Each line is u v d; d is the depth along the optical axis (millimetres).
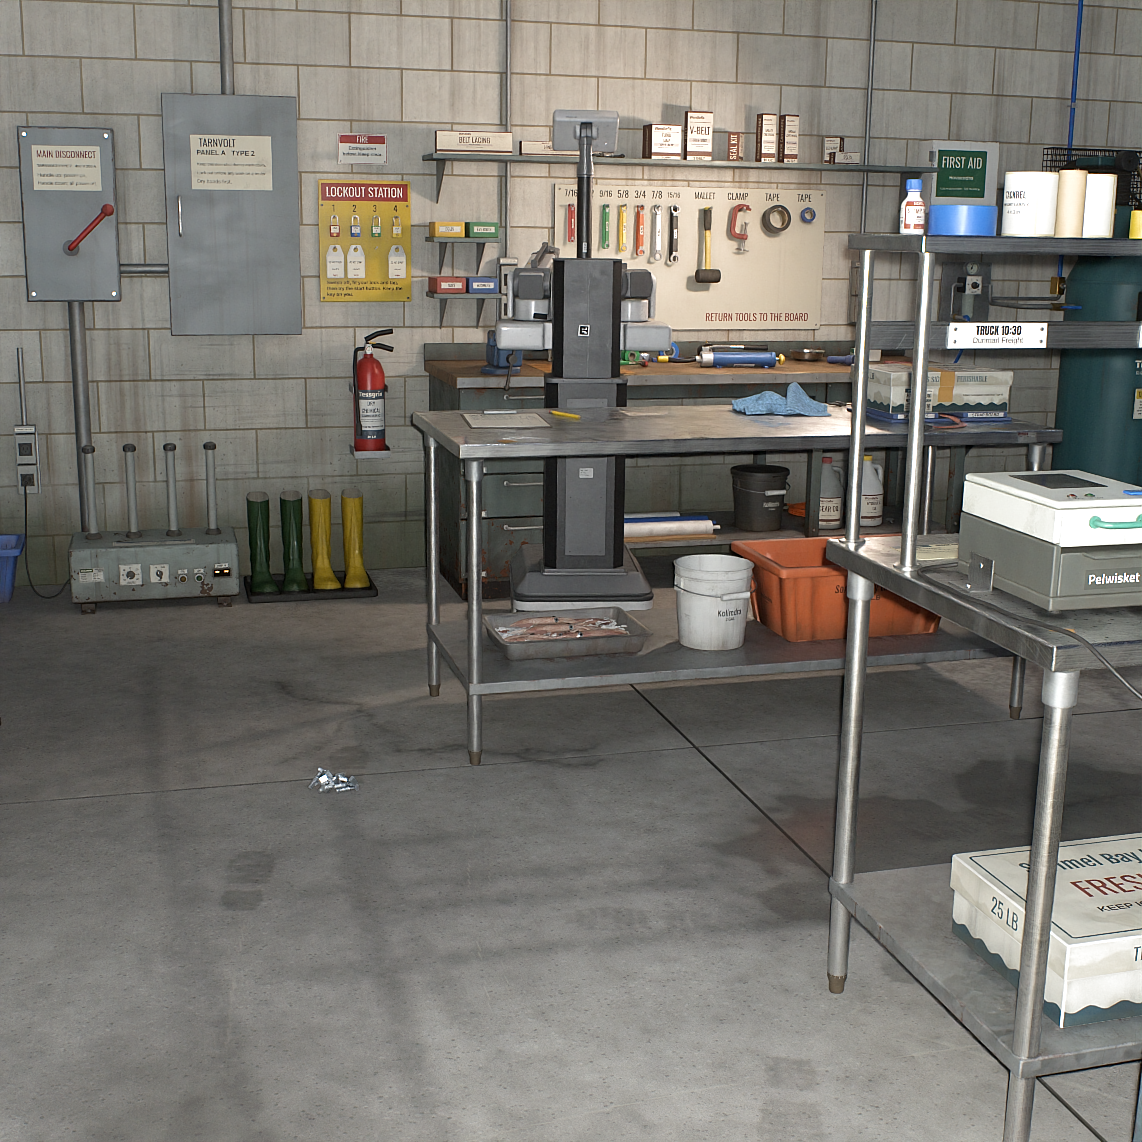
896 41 6391
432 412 4424
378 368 5983
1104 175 2475
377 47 5825
